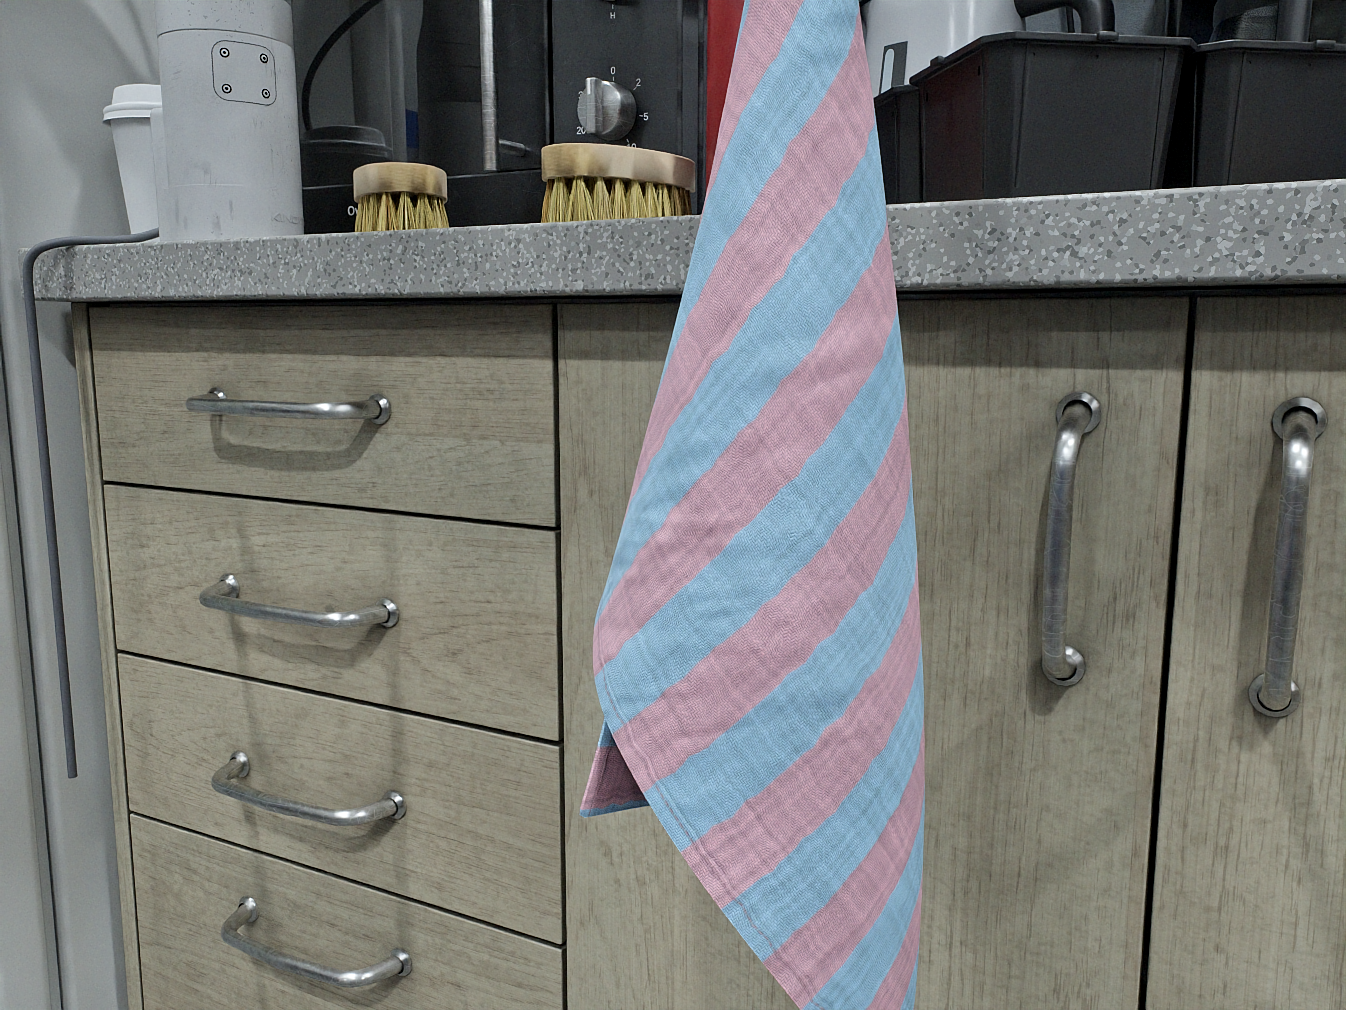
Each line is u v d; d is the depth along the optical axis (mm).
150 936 966
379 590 780
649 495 377
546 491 699
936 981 620
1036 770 576
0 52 859
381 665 789
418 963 814
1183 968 555
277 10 787
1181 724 539
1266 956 536
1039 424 551
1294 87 540
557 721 722
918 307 571
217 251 752
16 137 874
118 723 946
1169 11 880
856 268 355
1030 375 549
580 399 678
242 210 783
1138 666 545
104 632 937
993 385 559
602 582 689
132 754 942
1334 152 551
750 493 354
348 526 786
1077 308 535
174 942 951
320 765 834
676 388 371
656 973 712
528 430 699
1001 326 553
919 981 625
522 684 731
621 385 662
